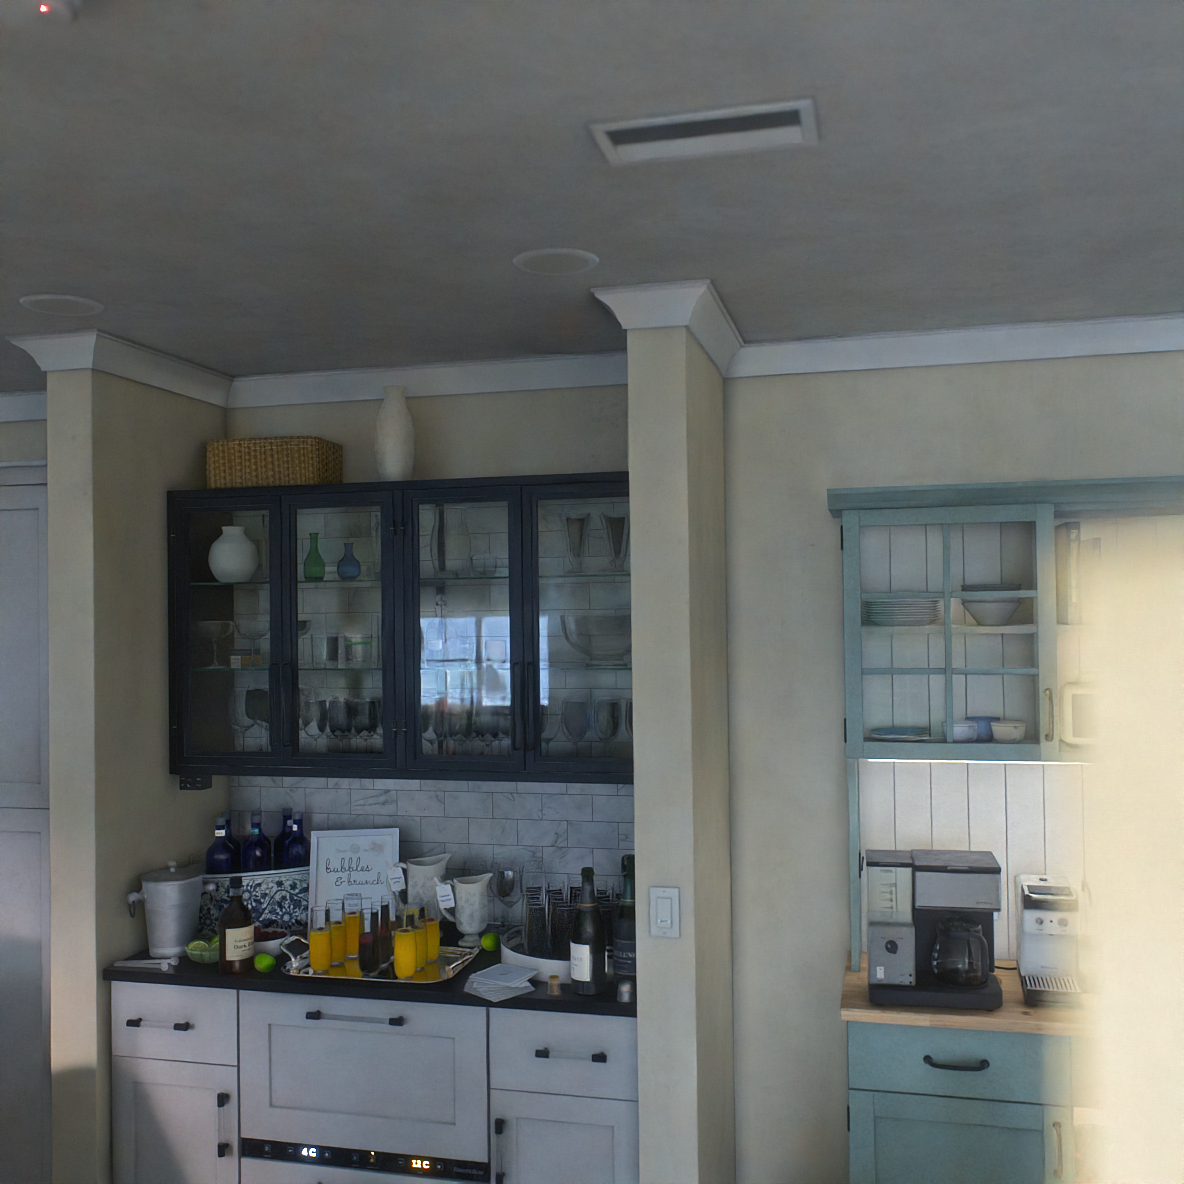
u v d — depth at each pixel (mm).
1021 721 3014
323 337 3187
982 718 3160
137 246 2376
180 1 1429
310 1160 3011
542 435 3520
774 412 3356
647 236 2359
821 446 3324
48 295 2718
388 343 3269
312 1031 3016
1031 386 3192
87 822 3118
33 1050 3213
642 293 2719
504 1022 2887
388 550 3278
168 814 3431
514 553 3191
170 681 3437
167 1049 3108
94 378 3144
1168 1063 164
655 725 2757
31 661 3230
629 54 1582
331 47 1551
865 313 3009
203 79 1638
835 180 2063
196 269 2541
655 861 2752
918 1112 2783
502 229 2303
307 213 2194
